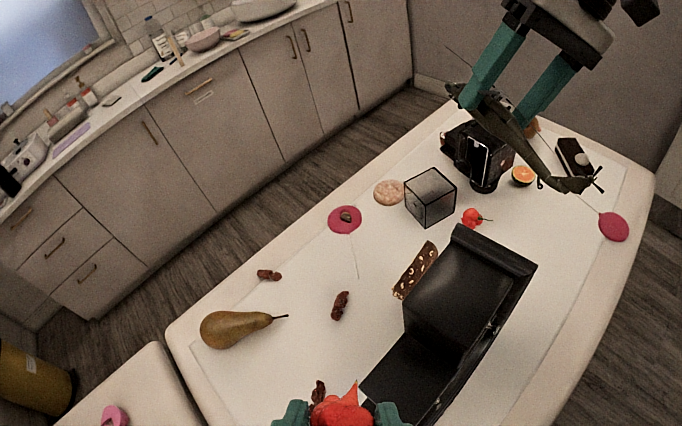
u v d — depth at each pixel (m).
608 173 0.619
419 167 0.757
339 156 1.975
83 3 1.079
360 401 0.457
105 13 1.152
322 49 1.636
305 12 1.423
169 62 1.371
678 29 0.748
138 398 0.513
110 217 1.294
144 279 1.655
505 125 0.315
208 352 0.559
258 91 1.522
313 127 1.890
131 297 1.598
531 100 0.307
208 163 1.538
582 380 0.903
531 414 0.380
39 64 1.087
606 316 0.438
